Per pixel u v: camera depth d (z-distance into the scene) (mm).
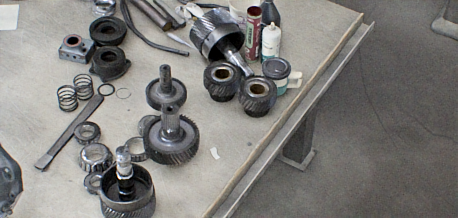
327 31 3345
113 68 3101
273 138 3020
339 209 3776
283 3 3452
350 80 4324
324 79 3226
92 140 2899
